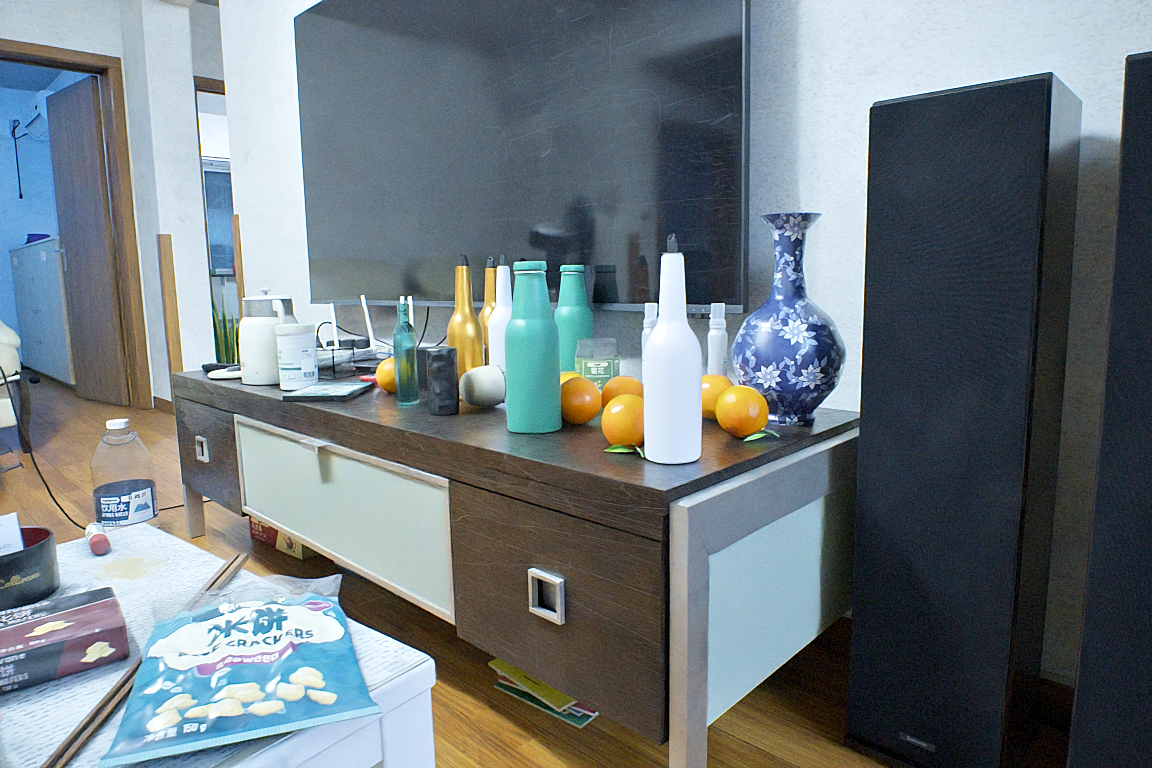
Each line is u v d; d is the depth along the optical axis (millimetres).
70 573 736
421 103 1984
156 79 3882
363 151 2219
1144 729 813
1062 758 1073
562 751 1128
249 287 3187
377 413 1338
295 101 2700
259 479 1670
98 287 4445
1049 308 917
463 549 1113
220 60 4757
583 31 1550
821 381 1115
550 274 1705
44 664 524
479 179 1847
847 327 1321
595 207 1584
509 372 1138
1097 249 1042
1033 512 948
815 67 1306
